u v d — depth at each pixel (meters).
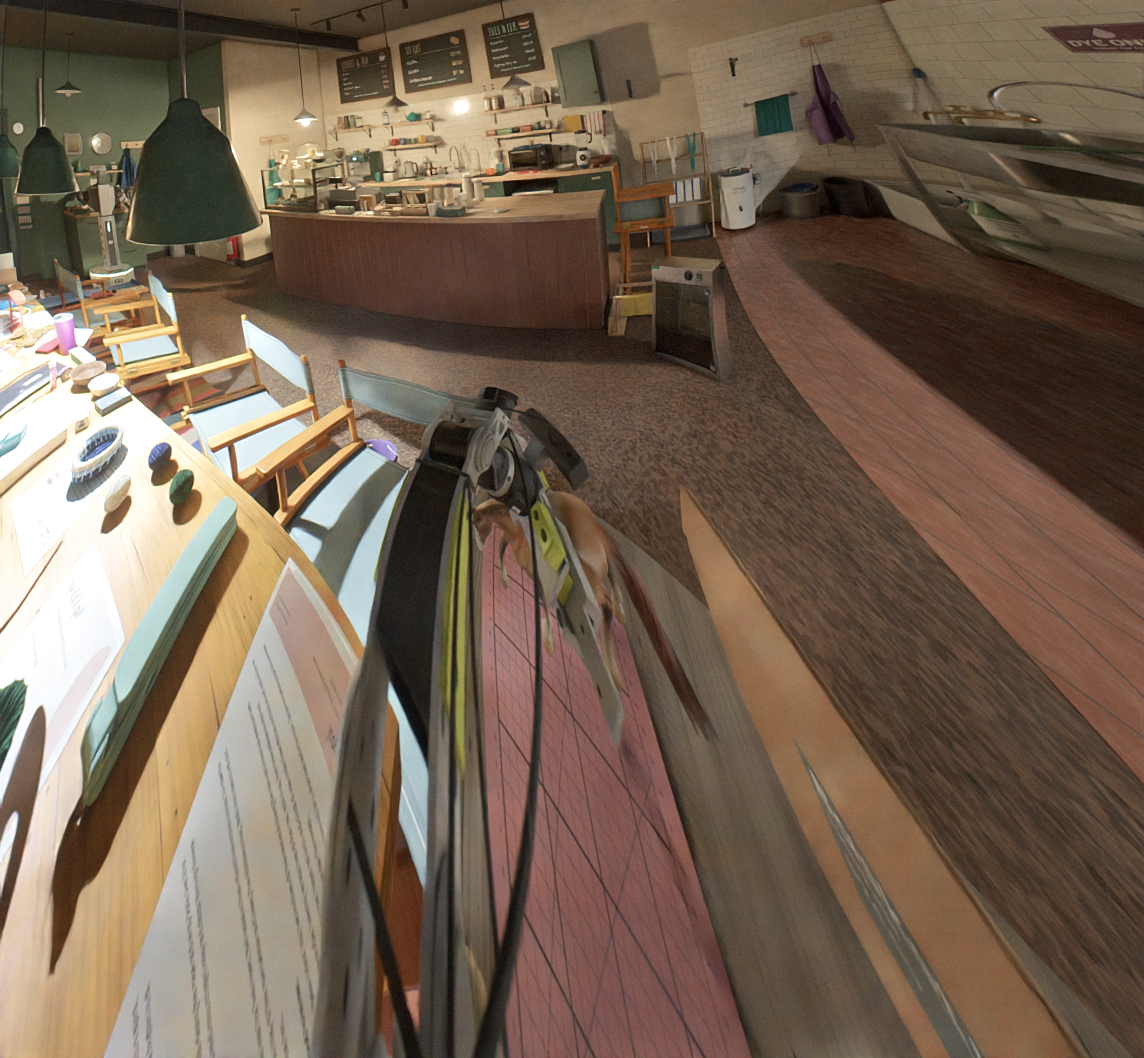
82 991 0.470
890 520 1.167
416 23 5.964
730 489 1.170
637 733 0.497
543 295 2.613
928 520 1.184
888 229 2.520
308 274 3.811
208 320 3.271
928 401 1.461
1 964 0.492
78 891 0.495
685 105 3.969
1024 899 0.872
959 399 1.487
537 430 0.456
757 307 1.945
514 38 5.162
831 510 1.159
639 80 4.289
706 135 3.792
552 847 0.464
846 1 3.055
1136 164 1.769
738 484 1.182
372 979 0.255
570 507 0.426
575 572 0.358
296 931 0.451
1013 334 1.787
